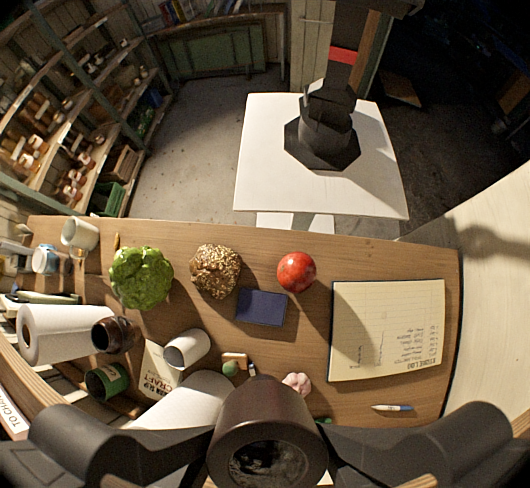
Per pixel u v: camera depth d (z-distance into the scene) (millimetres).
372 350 345
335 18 137
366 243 411
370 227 1314
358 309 369
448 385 319
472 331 301
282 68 1579
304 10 811
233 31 1303
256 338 387
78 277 457
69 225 413
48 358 204
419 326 343
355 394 337
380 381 337
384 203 420
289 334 383
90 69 731
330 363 352
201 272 390
